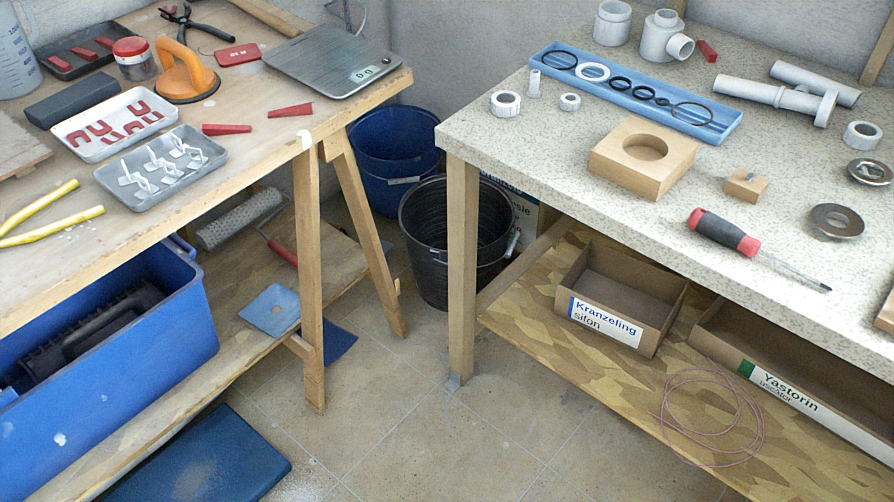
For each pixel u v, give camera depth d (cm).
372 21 200.1
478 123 117.7
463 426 164.7
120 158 105.5
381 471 157.0
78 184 103.4
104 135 112.6
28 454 120.6
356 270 164.7
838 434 135.6
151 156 106.6
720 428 138.0
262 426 165.3
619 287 163.7
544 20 168.0
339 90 118.3
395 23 204.8
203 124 112.2
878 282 91.7
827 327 86.7
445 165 227.5
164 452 157.0
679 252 96.0
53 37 134.5
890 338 85.3
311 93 121.0
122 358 126.4
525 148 112.7
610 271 164.0
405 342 182.2
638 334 146.7
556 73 126.0
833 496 128.0
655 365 148.7
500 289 164.2
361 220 144.9
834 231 96.6
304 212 130.5
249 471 153.6
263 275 163.9
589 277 166.1
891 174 104.7
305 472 157.0
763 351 150.4
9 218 97.1
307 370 159.9
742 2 134.1
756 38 136.2
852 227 97.1
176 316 131.8
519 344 153.1
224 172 106.1
